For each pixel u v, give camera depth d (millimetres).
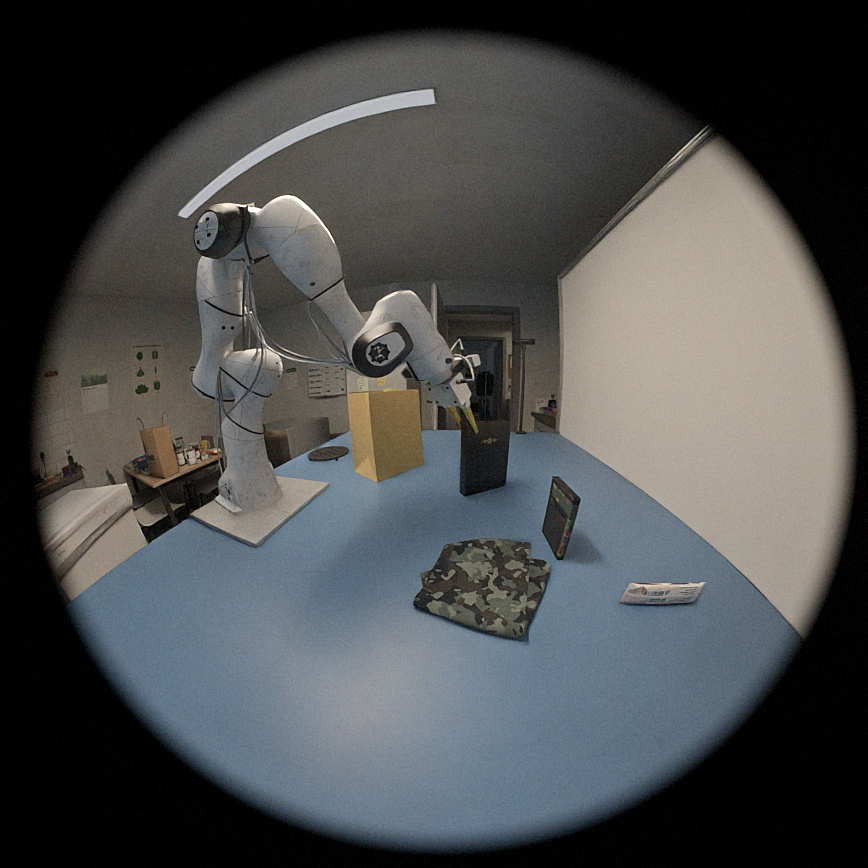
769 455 146
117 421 768
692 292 283
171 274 779
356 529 443
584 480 653
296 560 332
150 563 188
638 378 570
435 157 602
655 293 414
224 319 301
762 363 147
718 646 86
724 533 232
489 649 203
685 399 379
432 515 505
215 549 301
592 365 867
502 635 215
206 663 103
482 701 140
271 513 443
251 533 361
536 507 524
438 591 289
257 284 1631
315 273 288
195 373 334
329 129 327
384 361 374
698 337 305
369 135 417
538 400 1977
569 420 1142
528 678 159
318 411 2830
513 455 911
